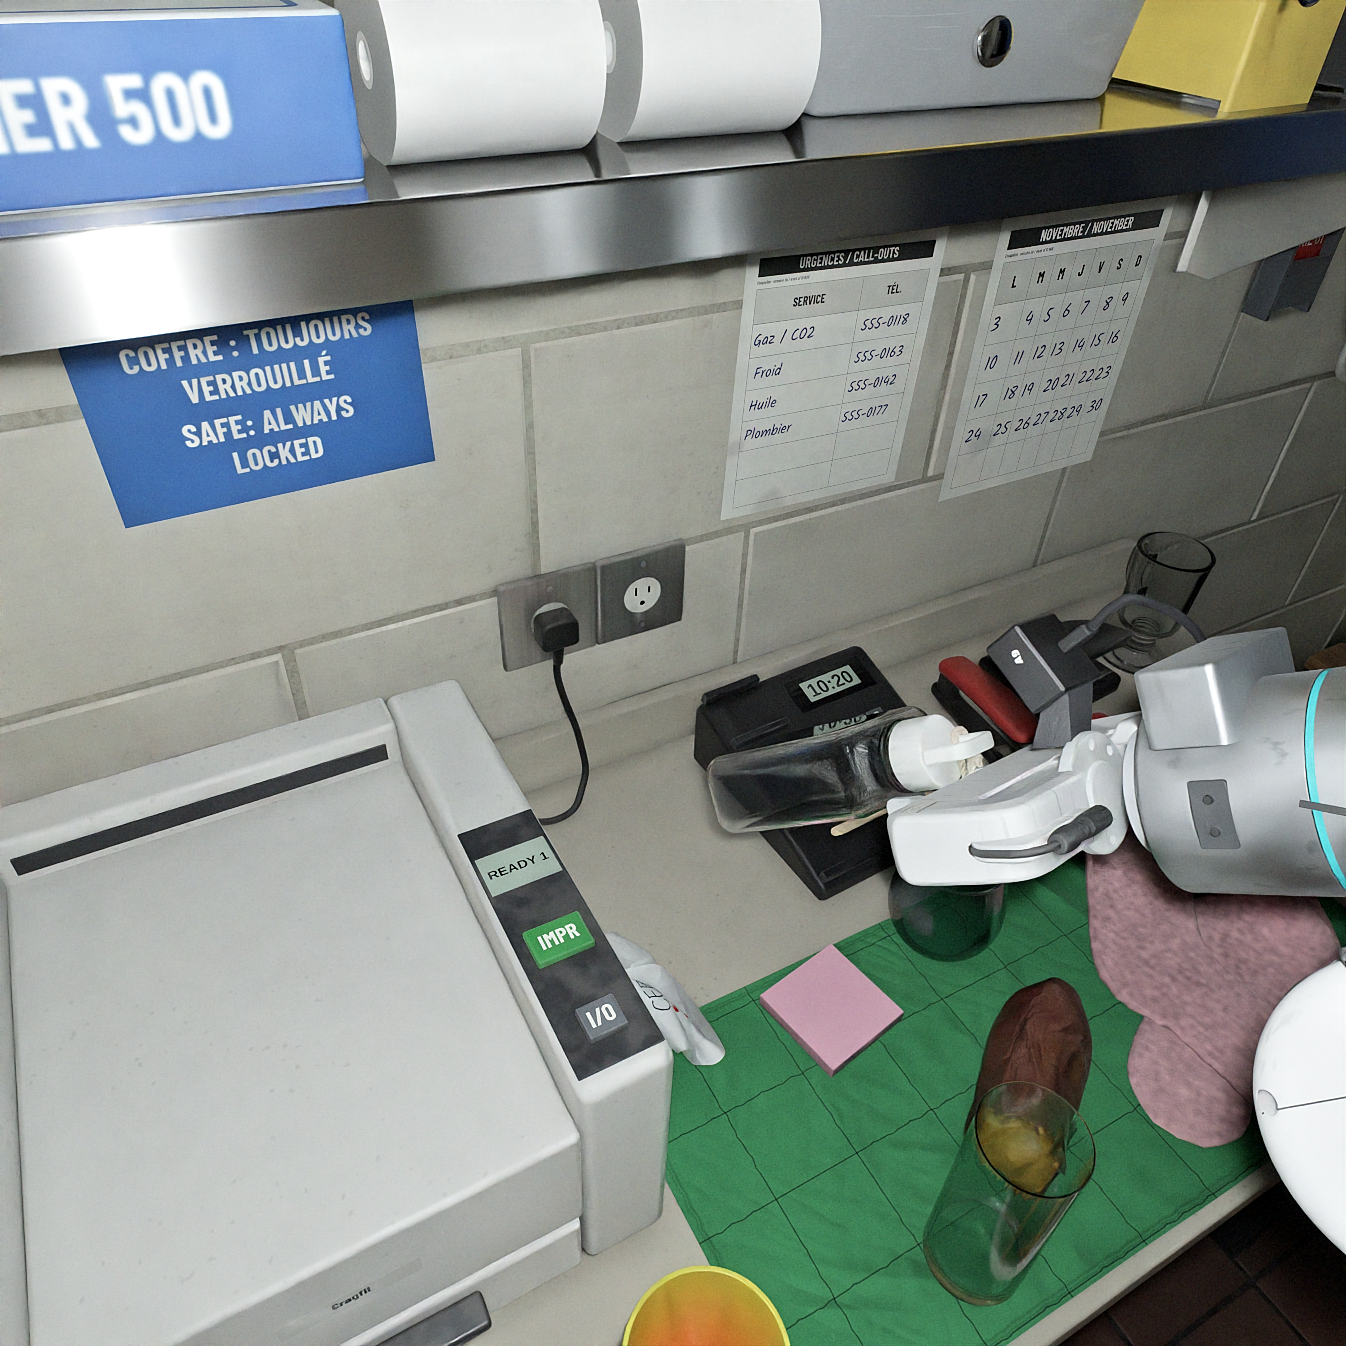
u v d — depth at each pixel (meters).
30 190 0.313
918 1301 0.611
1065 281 0.907
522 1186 0.515
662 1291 0.505
